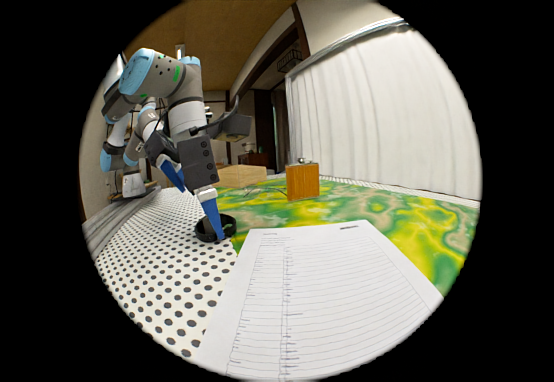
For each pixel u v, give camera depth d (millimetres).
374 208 316
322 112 833
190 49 1375
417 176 406
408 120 401
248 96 3578
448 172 277
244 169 670
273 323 86
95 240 91
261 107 3755
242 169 660
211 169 202
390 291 91
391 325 51
